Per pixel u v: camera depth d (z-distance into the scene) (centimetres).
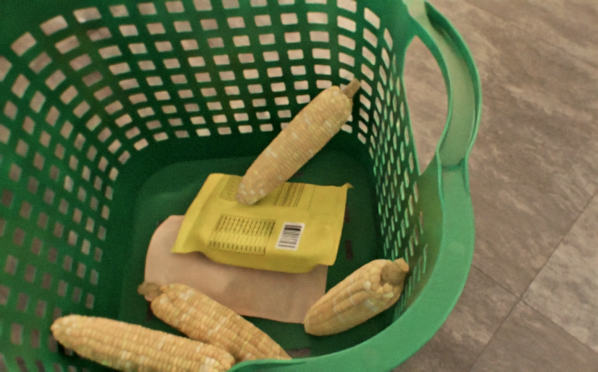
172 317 52.1
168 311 51.9
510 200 65.7
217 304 54.2
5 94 45.4
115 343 46.6
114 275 58.9
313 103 55.1
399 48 42.2
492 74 76.5
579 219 64.2
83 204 54.8
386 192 52.8
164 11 49.2
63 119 52.8
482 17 82.6
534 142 70.2
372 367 26.3
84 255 53.7
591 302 58.8
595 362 55.5
